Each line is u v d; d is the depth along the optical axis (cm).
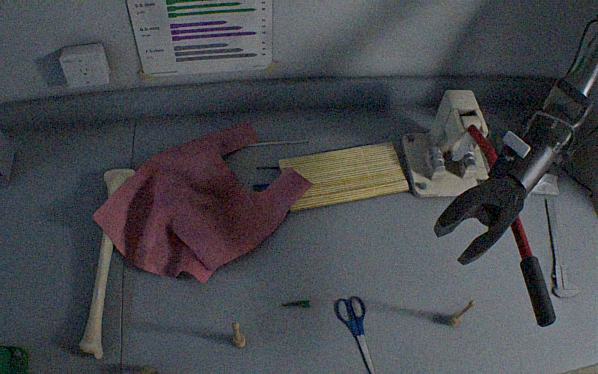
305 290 91.0
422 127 111.3
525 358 85.0
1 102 100.8
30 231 94.0
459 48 102.1
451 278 93.1
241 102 108.8
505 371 83.8
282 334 86.7
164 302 88.5
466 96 94.1
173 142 106.4
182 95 104.8
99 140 106.1
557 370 83.6
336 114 112.0
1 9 79.5
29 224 94.8
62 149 104.6
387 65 105.5
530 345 86.3
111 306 87.4
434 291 91.7
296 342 86.0
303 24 94.0
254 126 109.3
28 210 96.4
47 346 82.4
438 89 110.3
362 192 100.7
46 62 93.3
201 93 105.0
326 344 86.0
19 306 85.8
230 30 93.1
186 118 109.8
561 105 73.1
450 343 86.6
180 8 87.0
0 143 95.8
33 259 91.0
